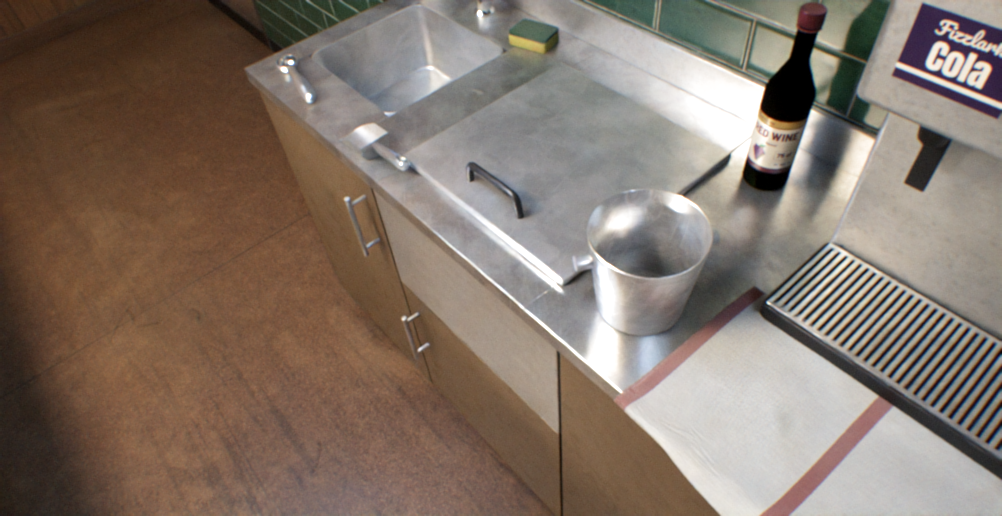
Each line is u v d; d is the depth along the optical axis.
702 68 1.202
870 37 0.944
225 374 2.030
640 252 0.961
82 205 2.633
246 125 2.884
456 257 1.064
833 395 0.824
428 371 1.774
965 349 0.846
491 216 1.069
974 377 0.789
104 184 2.708
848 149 1.058
